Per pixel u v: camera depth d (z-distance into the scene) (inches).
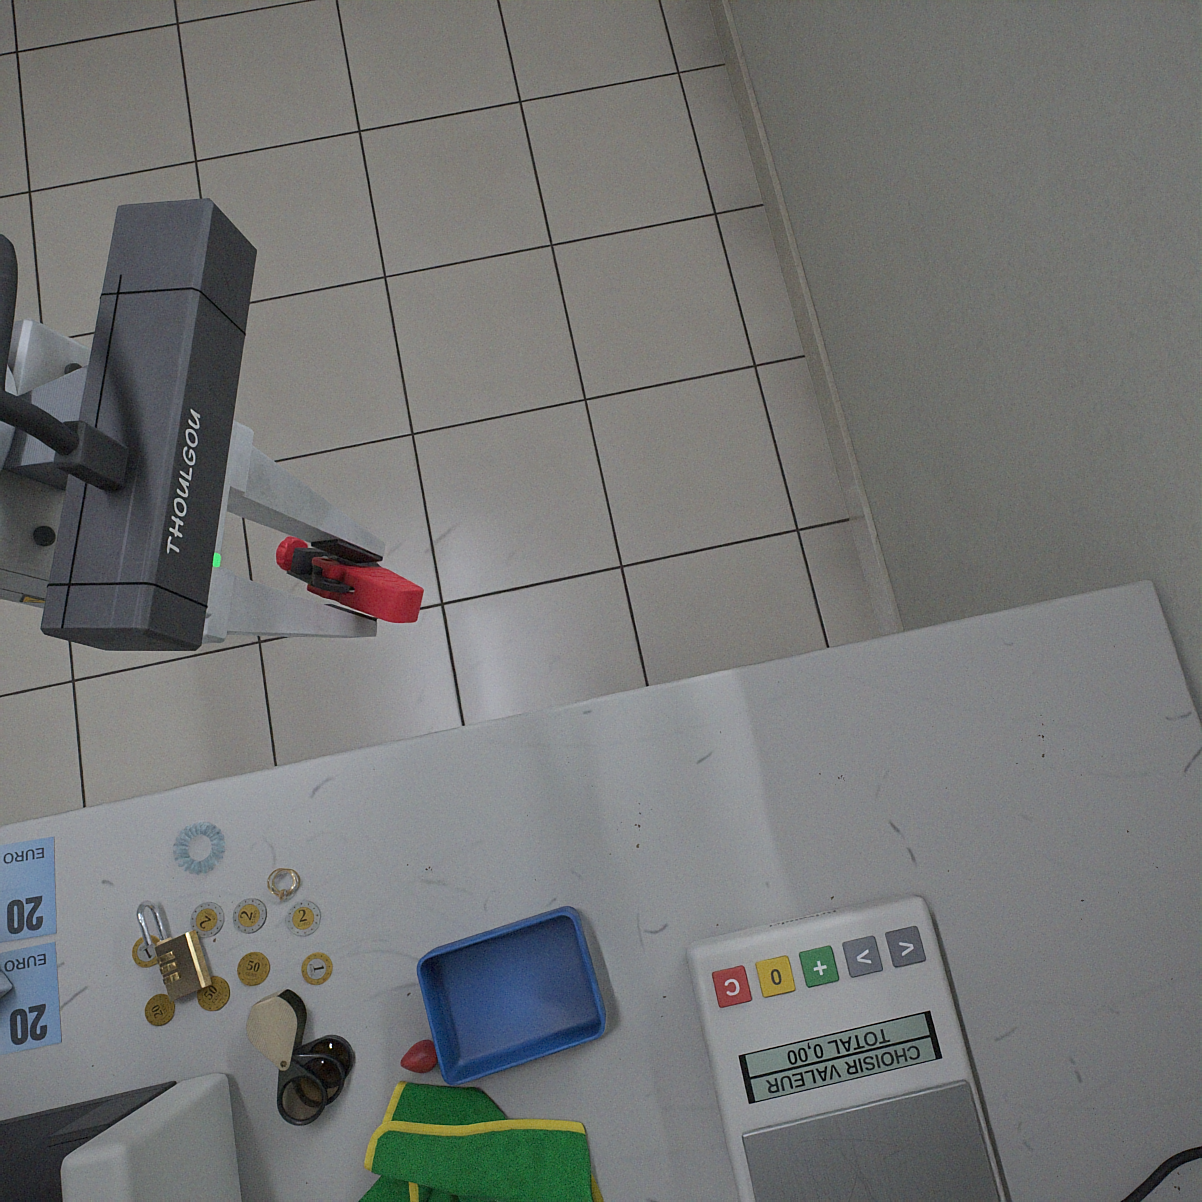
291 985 28.30
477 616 61.08
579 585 61.52
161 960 27.83
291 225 67.02
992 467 41.34
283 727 59.57
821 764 29.68
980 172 37.12
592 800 29.44
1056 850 29.14
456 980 28.22
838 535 62.26
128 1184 21.66
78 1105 26.99
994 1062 27.87
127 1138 22.18
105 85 69.42
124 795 58.68
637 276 66.21
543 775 29.60
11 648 60.61
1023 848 29.15
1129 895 28.87
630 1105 27.61
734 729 29.91
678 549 62.04
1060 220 32.42
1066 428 34.76
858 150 49.01
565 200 67.47
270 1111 27.57
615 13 70.80
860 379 55.99
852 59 47.33
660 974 28.37
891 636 30.59
